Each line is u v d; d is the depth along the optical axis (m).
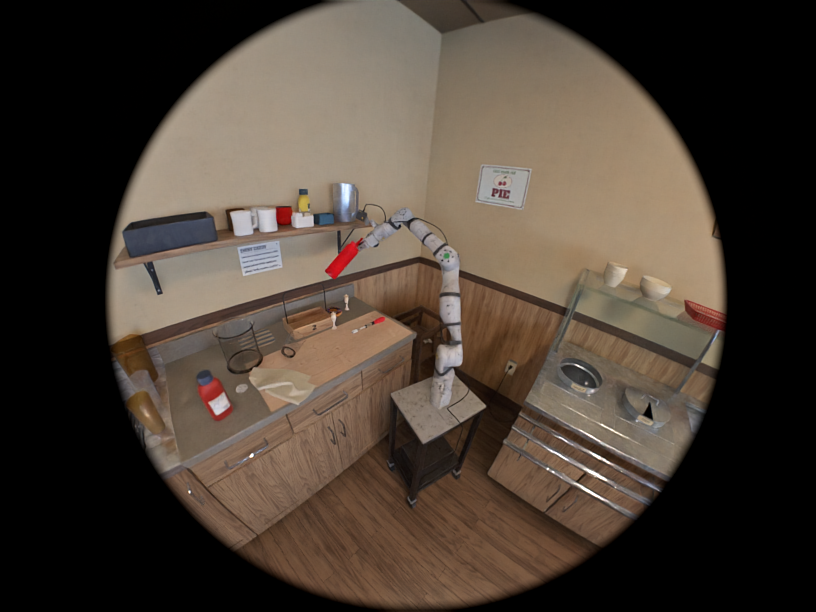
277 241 1.171
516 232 1.537
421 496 1.317
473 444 1.672
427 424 0.993
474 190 1.640
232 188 0.921
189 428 0.662
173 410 0.704
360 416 1.263
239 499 0.782
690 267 0.940
